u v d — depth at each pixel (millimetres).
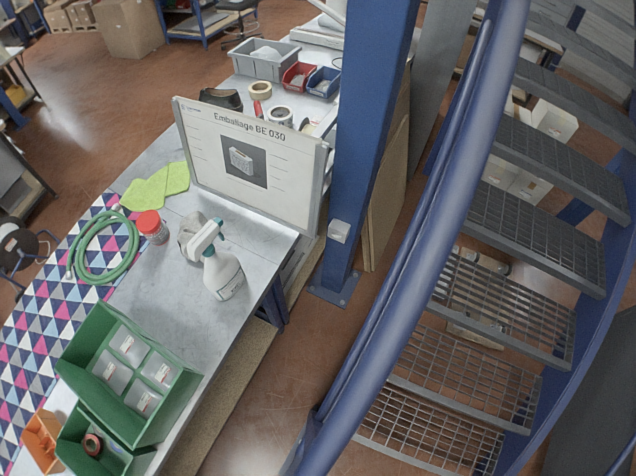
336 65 1377
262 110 1129
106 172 2168
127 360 675
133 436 509
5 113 2560
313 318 1632
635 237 839
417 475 1217
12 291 1618
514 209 1116
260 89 1256
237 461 1250
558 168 997
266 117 1151
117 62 3199
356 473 1233
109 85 2890
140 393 629
